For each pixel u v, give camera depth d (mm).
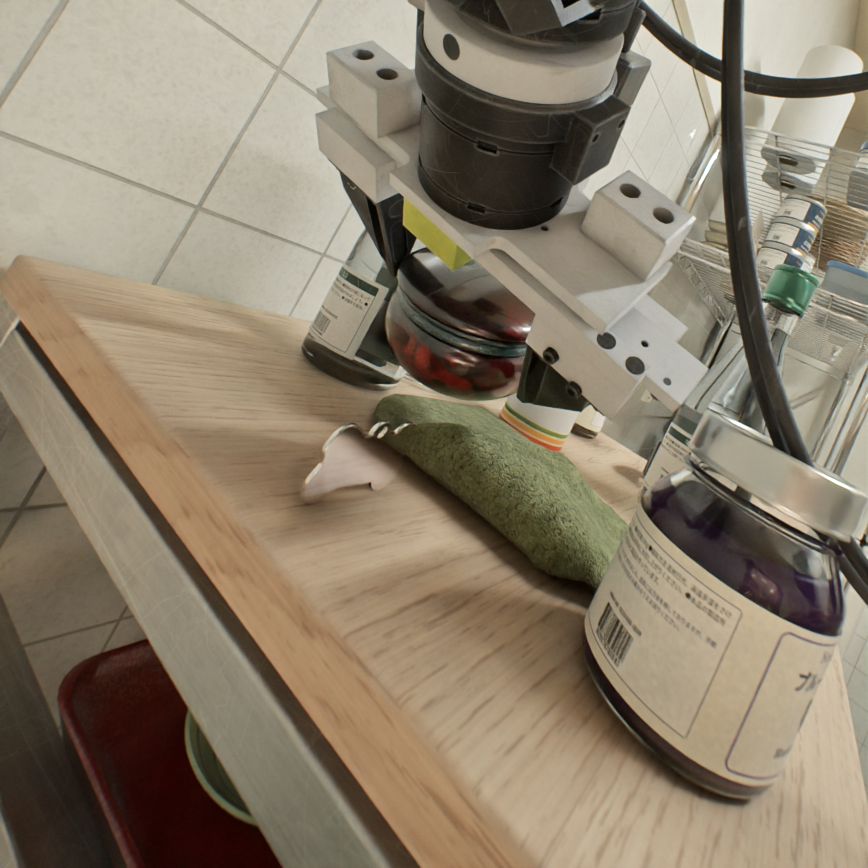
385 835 120
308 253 405
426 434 238
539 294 180
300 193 382
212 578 152
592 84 148
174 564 165
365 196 240
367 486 208
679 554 153
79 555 348
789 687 141
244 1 310
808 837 143
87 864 203
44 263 264
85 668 245
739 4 151
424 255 272
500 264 187
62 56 256
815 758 180
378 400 313
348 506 188
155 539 171
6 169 254
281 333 346
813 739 191
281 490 177
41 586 336
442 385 250
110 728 244
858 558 153
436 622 152
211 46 304
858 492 153
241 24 313
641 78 242
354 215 427
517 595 186
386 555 171
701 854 121
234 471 174
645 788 131
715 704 139
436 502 224
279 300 400
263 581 145
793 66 1365
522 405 385
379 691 123
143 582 168
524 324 249
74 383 208
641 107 763
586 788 123
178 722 260
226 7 303
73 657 370
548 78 139
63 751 233
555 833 108
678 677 142
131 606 167
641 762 139
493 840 104
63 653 363
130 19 271
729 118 155
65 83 260
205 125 316
